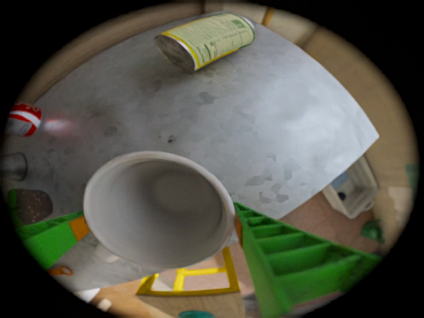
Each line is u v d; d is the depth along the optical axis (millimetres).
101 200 105
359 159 896
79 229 82
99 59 203
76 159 201
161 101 203
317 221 1066
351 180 1068
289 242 56
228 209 91
